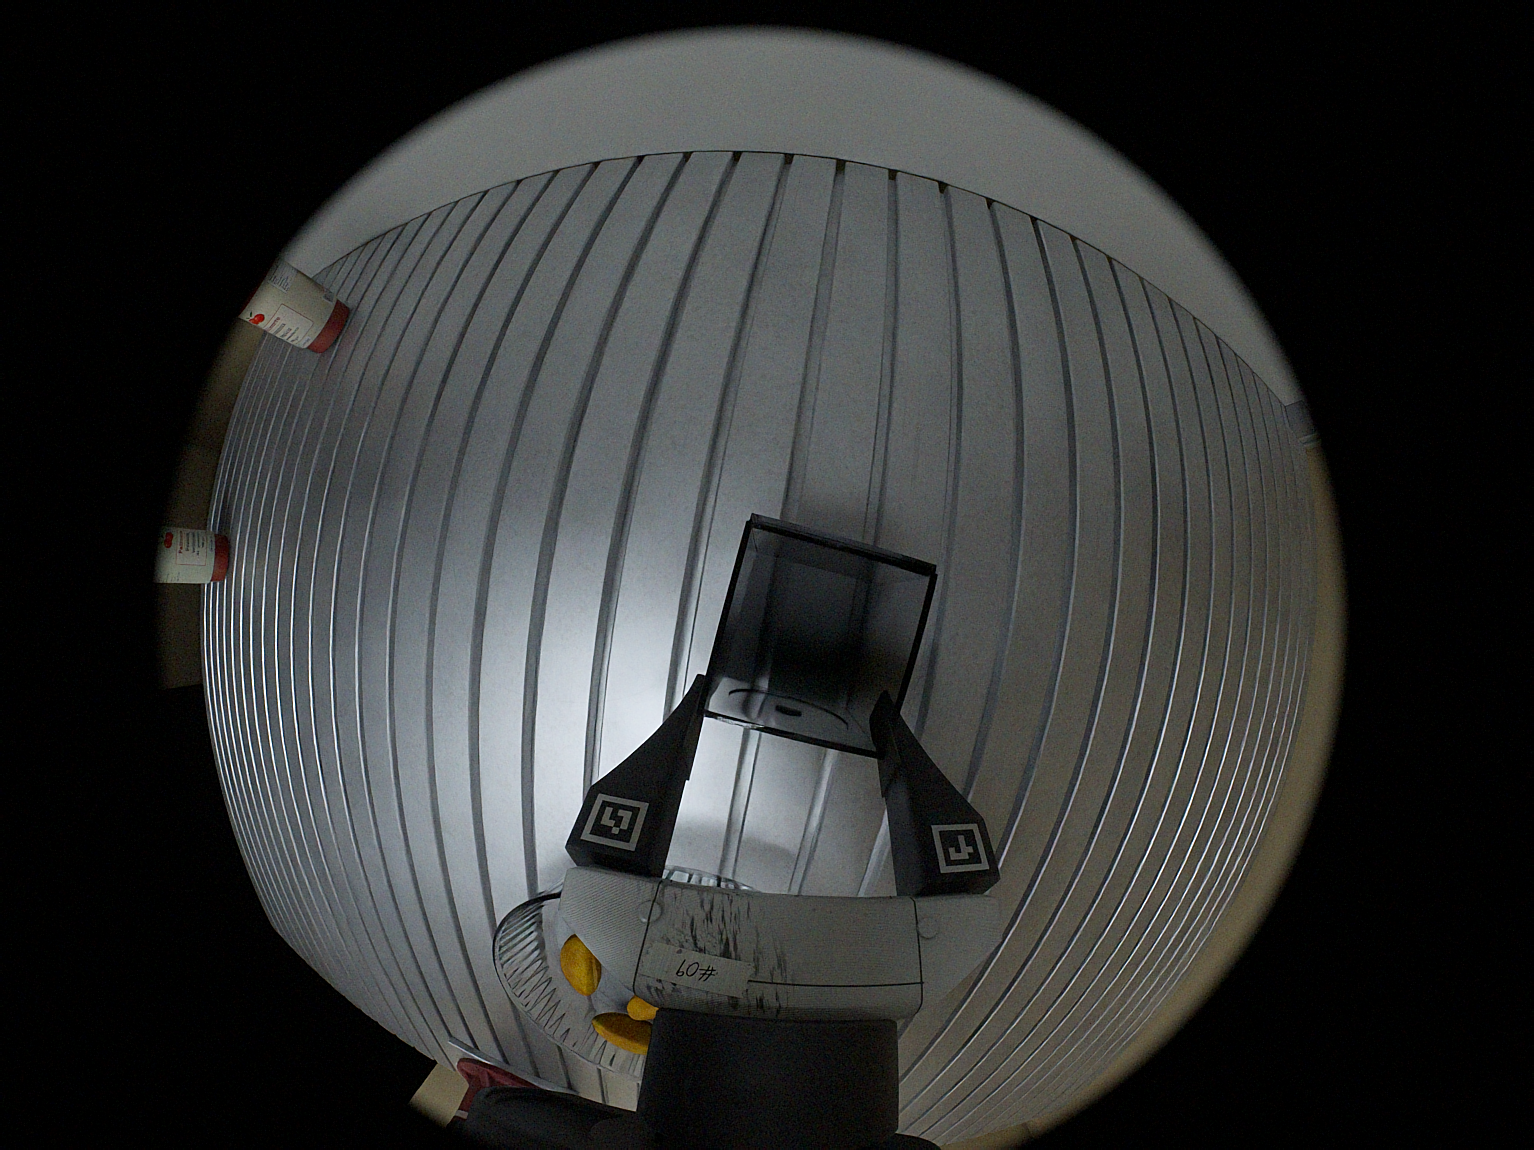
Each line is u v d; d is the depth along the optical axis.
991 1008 0.234
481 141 0.151
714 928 0.075
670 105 0.154
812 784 0.225
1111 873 0.218
